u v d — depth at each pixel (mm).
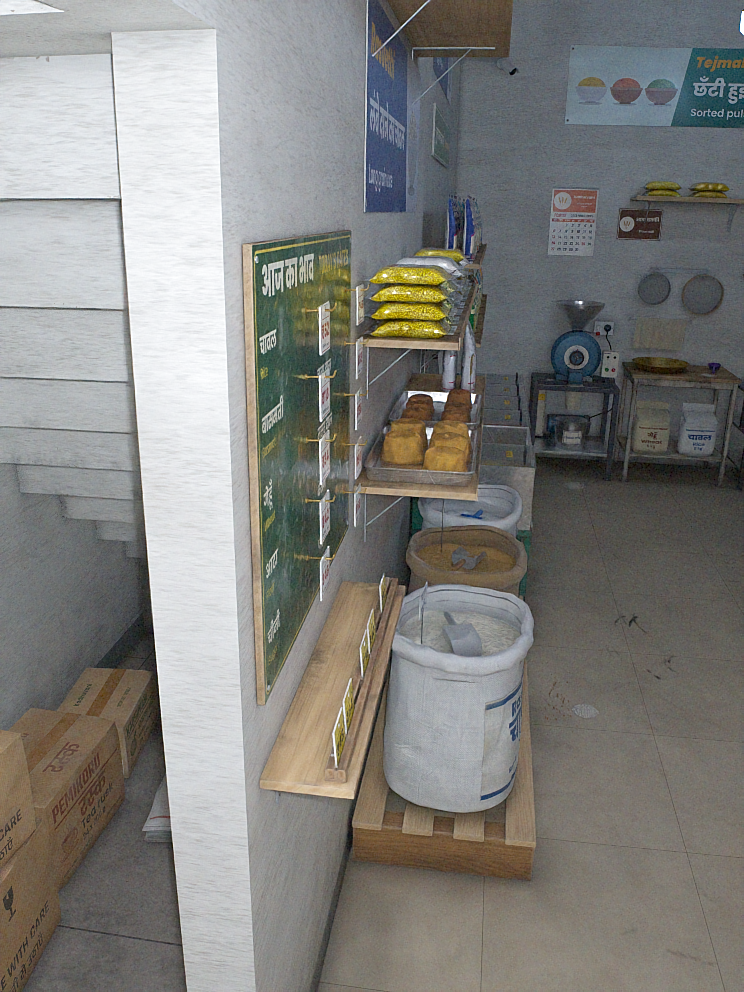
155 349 999
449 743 2236
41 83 1039
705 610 3933
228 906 1280
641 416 5708
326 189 1493
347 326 1726
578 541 4737
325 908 2023
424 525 3265
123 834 2464
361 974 2019
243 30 962
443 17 2247
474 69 5542
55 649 2865
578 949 2095
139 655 3460
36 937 2010
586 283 5893
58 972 1998
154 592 1111
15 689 2619
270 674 1250
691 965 2046
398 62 2329
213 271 958
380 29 1963
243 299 1036
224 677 1139
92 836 2402
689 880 2319
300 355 1314
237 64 950
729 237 5651
